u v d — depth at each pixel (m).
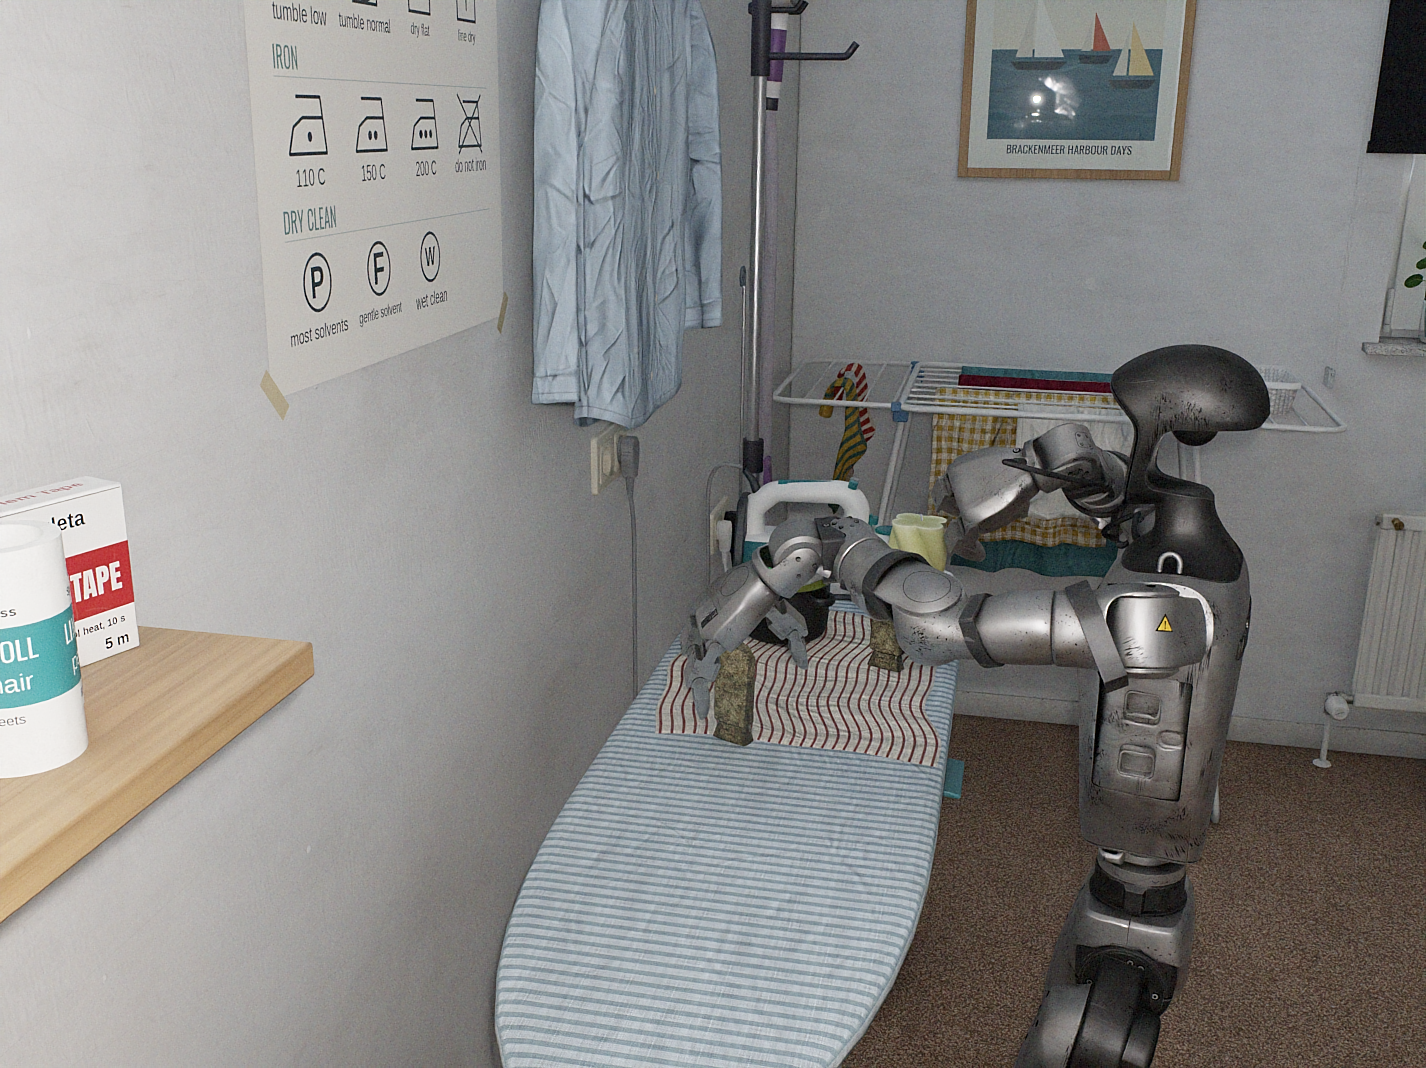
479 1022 1.631
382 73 1.207
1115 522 1.532
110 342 0.873
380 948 1.341
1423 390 3.280
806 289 3.515
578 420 1.648
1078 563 3.408
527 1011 1.063
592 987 1.093
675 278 1.846
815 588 1.838
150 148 0.899
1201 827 1.325
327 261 1.135
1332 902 2.872
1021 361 3.454
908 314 3.479
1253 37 3.147
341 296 1.163
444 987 1.513
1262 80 3.167
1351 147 3.168
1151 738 1.299
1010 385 3.189
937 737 1.529
